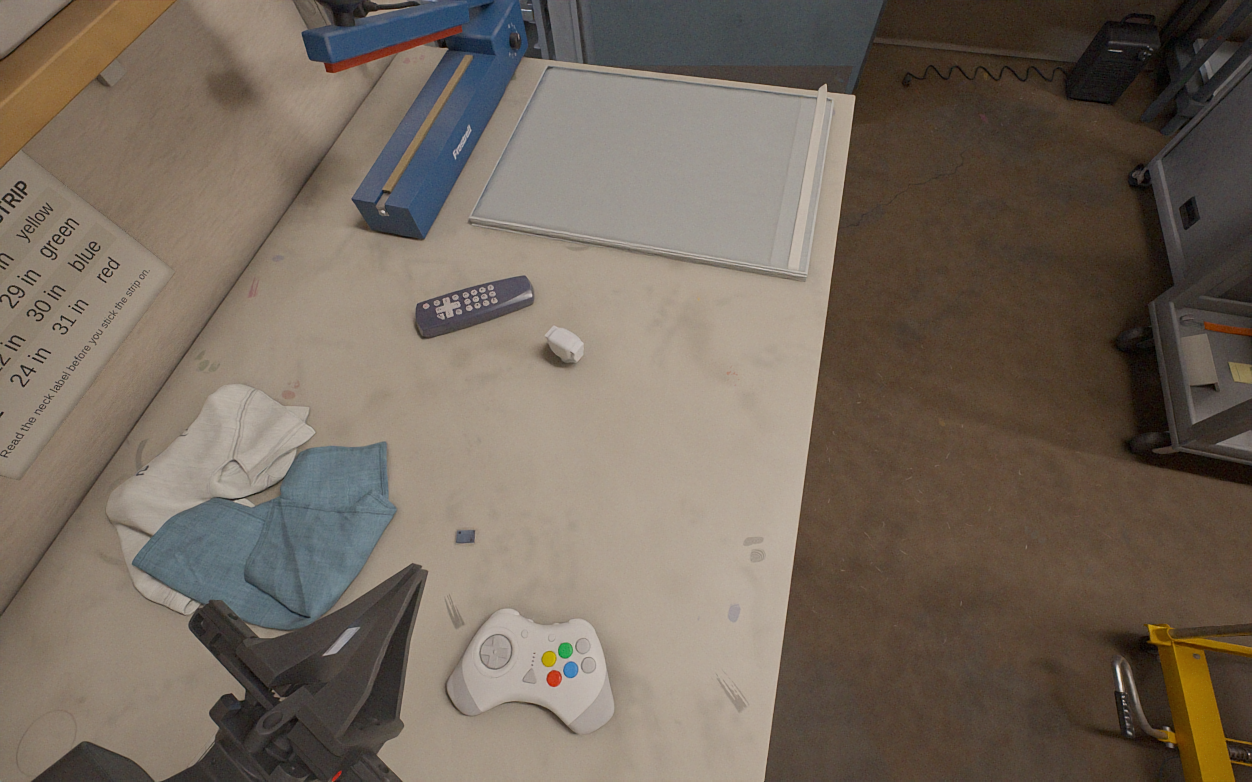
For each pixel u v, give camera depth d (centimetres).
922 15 219.2
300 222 79.4
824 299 68.4
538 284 72.0
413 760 49.1
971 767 120.0
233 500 61.0
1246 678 124.4
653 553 55.9
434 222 77.9
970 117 209.2
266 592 55.0
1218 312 148.4
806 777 120.9
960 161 199.4
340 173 83.5
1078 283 173.5
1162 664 117.0
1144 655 127.5
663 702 50.0
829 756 122.4
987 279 176.1
